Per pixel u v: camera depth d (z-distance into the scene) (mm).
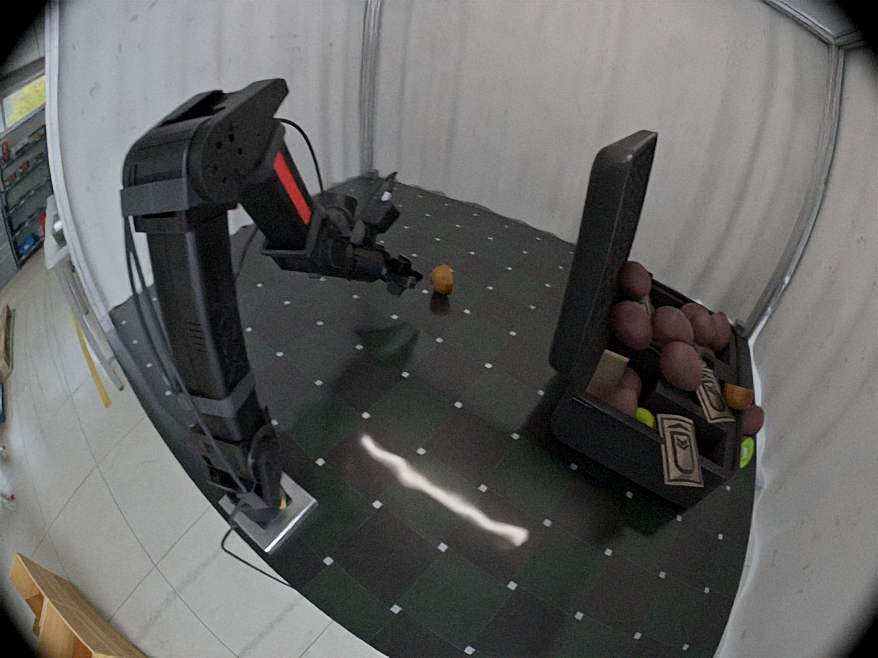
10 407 918
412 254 812
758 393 985
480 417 522
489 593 343
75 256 429
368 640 290
